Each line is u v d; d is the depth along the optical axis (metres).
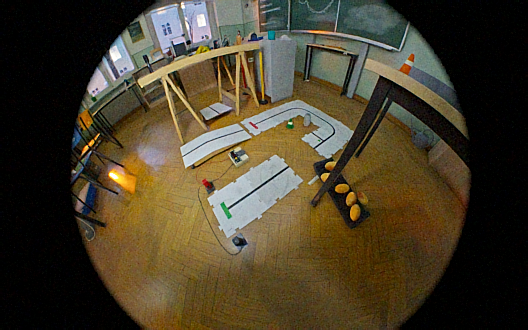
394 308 0.286
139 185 0.818
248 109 1.394
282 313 0.393
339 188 0.686
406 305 0.266
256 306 0.417
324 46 1.321
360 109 1.465
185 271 0.494
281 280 0.495
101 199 0.698
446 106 0.071
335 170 0.425
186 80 1.667
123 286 0.330
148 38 1.215
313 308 0.396
